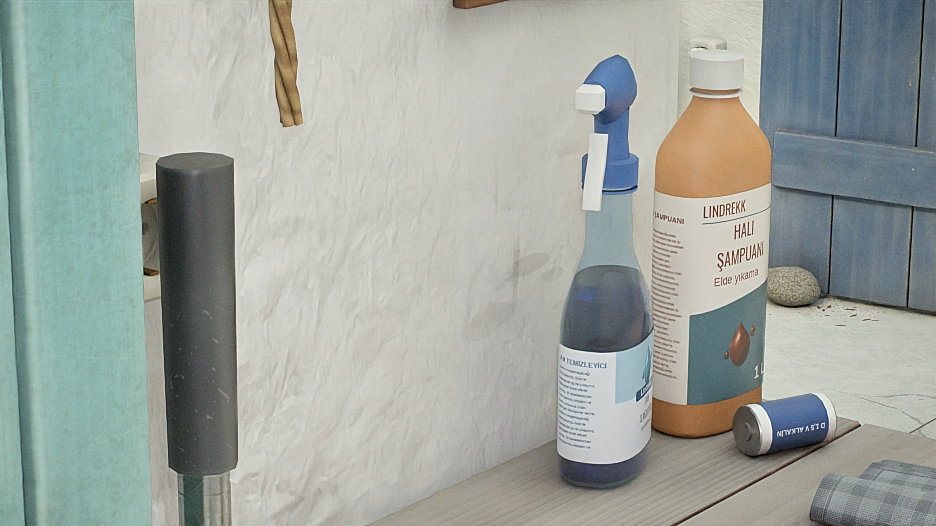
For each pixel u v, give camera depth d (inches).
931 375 164.51
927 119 174.09
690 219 58.52
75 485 22.98
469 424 58.22
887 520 53.32
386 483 55.94
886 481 56.74
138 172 22.93
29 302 22.19
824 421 59.18
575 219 60.36
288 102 48.40
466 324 57.43
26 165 21.83
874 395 160.35
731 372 60.15
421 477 57.00
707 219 58.56
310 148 51.75
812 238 181.40
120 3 22.36
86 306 22.69
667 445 59.76
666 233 58.97
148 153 47.81
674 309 59.30
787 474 57.80
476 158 56.59
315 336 52.96
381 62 53.18
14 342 22.08
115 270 22.91
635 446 56.95
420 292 55.75
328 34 51.58
